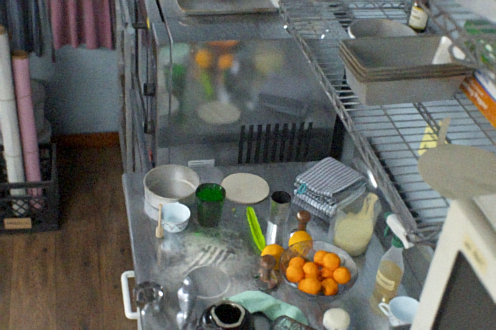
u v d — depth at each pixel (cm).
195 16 222.0
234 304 166.3
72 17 331.6
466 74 152.1
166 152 229.9
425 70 147.5
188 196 205.2
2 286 299.2
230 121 228.1
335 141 263.4
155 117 223.9
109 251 320.9
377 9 199.1
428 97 153.6
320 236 203.9
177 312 177.0
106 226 333.9
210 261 192.1
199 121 225.6
